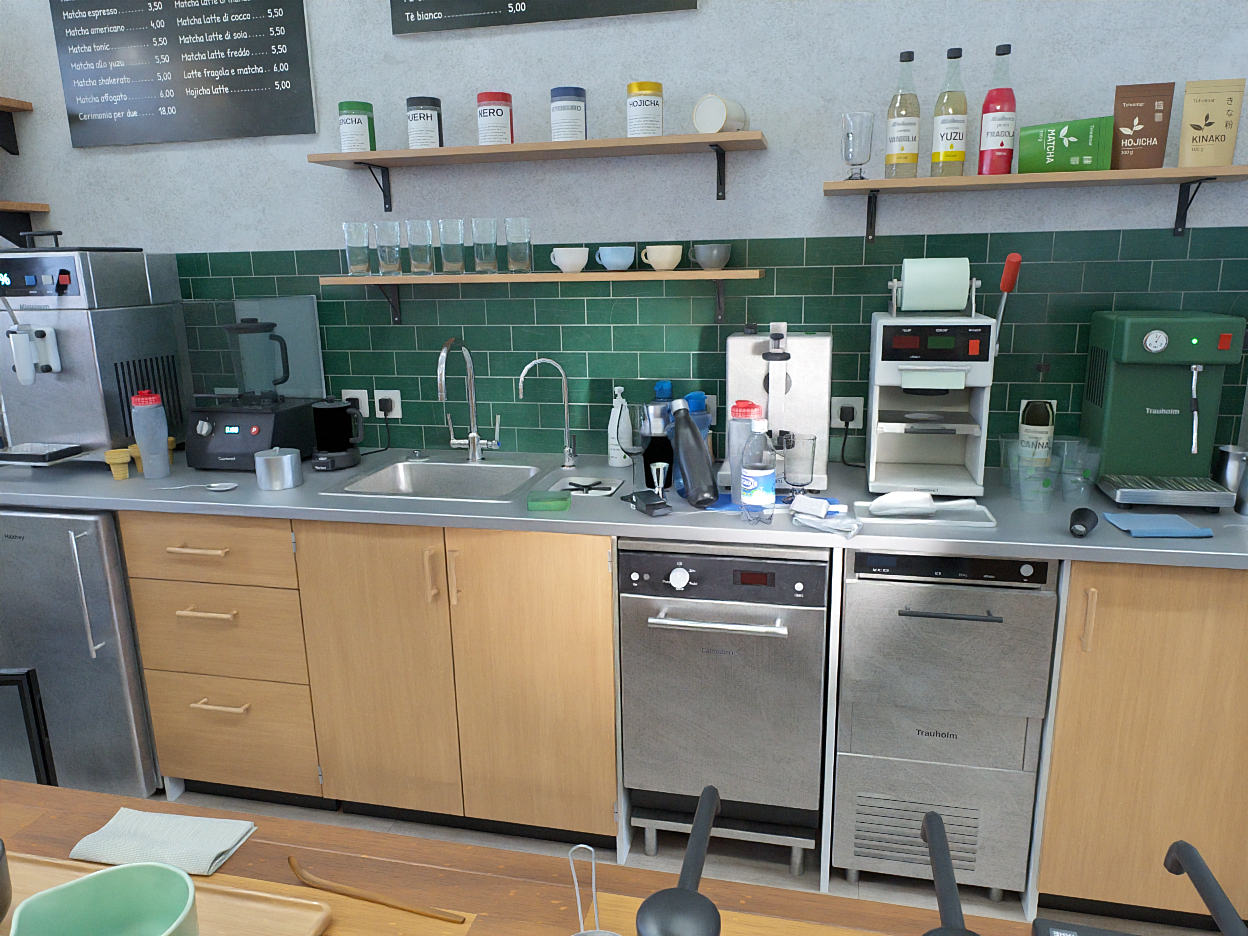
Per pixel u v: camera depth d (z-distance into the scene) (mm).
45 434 2445
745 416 1914
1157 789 1780
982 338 1886
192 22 2490
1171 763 1762
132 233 2711
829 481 2180
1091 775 1805
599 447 2527
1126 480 1930
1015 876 1932
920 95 2127
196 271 2691
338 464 2399
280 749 2276
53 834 863
